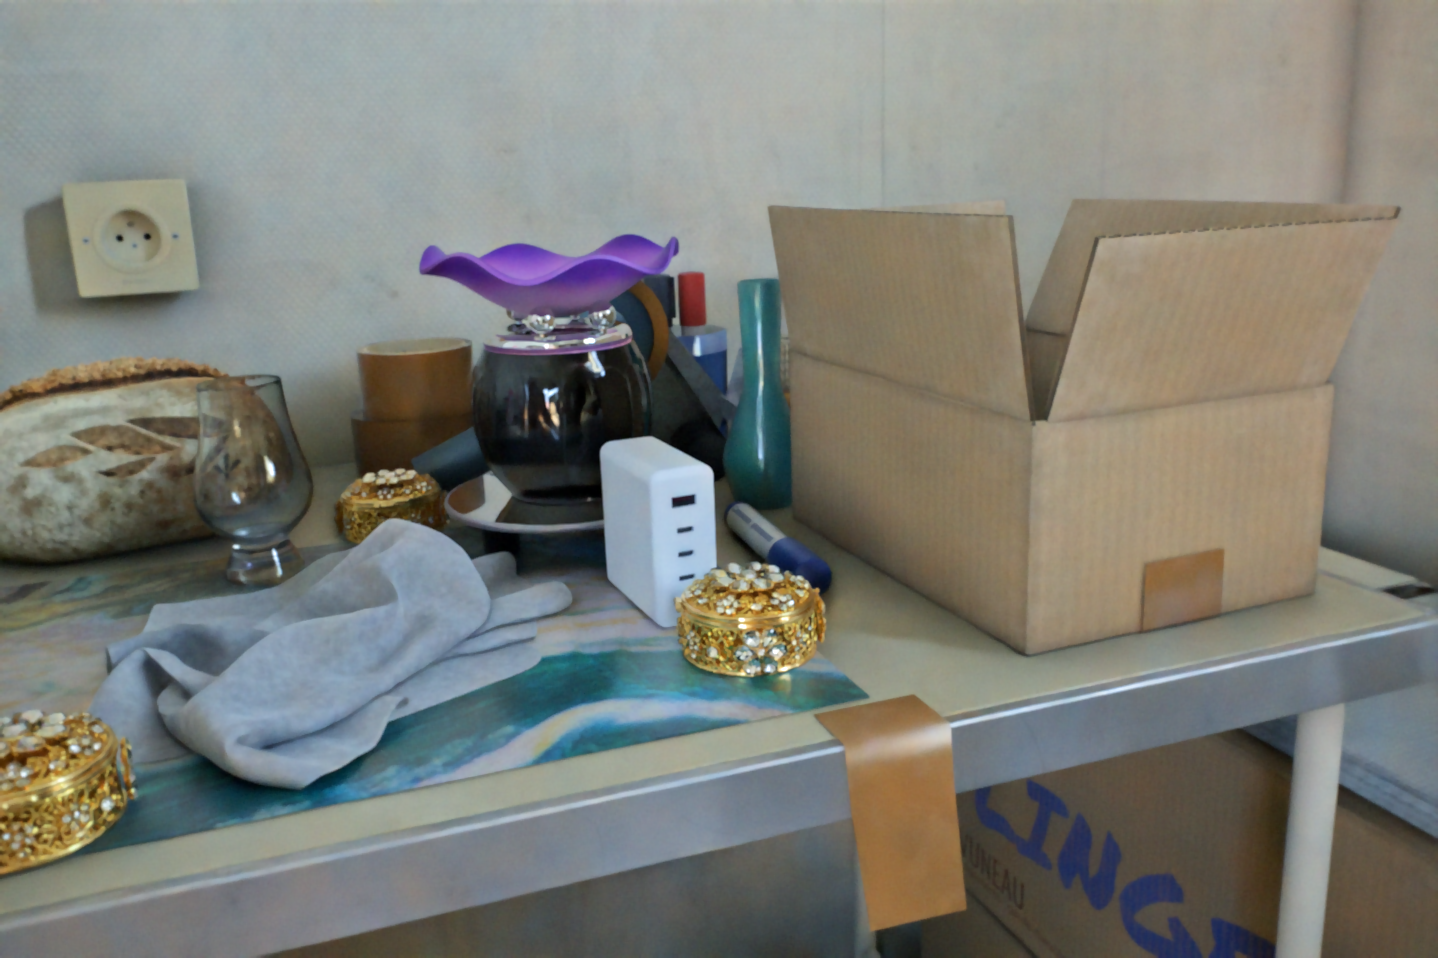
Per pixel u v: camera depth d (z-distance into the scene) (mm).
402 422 878
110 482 709
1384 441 1275
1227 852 803
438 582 582
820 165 1081
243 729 455
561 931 1164
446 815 432
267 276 944
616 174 1020
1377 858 690
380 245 968
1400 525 1269
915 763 485
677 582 589
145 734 497
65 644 605
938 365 580
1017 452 532
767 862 1228
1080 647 556
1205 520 569
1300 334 551
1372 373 1280
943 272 551
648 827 450
